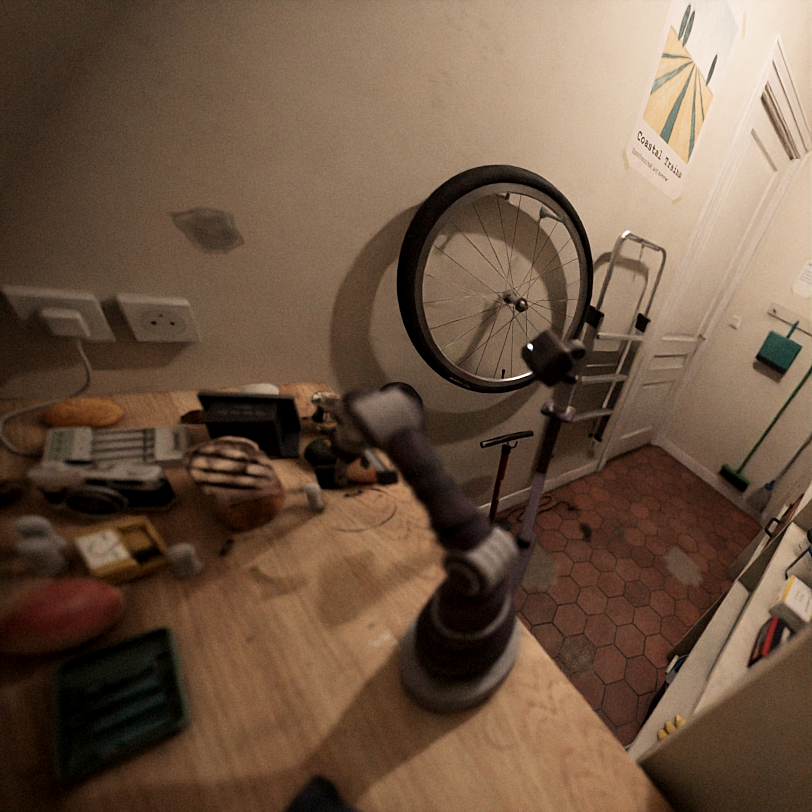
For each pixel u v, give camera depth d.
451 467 1.458
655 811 0.494
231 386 0.788
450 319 1.072
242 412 0.633
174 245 0.617
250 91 0.582
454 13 0.698
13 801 0.321
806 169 2.107
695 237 1.723
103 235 0.561
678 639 1.739
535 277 1.207
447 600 0.413
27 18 0.435
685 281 2.014
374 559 0.613
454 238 0.944
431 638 0.448
